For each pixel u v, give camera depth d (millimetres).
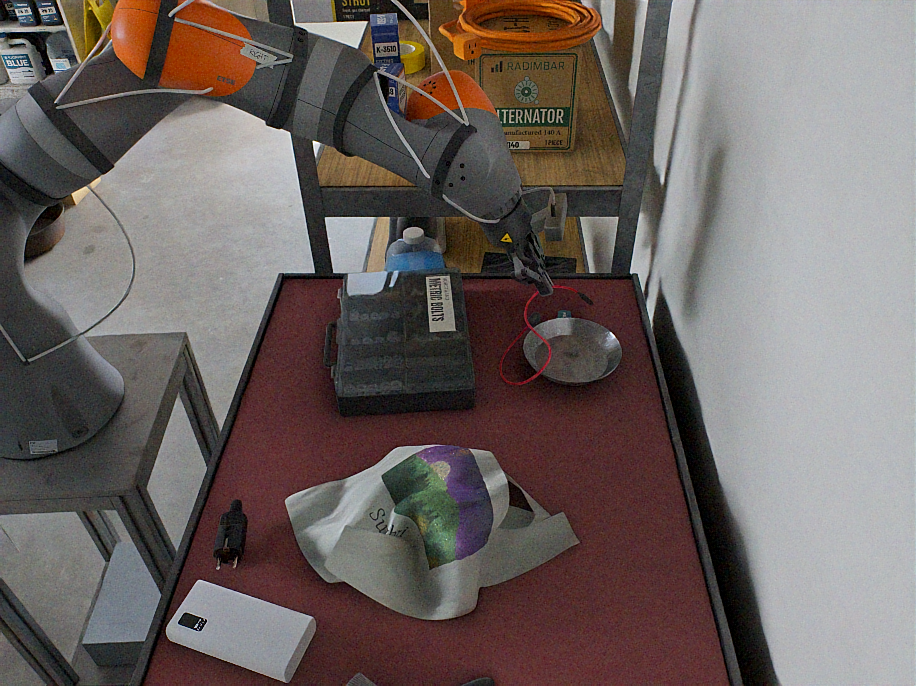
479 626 828
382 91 1024
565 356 1142
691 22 1120
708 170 1035
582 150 1392
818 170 690
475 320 1238
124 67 994
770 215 808
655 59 1132
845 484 635
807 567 708
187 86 924
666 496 956
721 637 805
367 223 3287
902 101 548
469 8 1365
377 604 851
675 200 1216
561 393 1103
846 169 635
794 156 744
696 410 1090
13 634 1416
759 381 838
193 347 2676
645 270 1444
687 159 1144
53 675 1522
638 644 807
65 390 1177
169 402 1325
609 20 1874
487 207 1047
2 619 1384
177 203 3465
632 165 1250
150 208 3437
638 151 1233
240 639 791
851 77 626
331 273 1341
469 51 1231
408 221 1664
